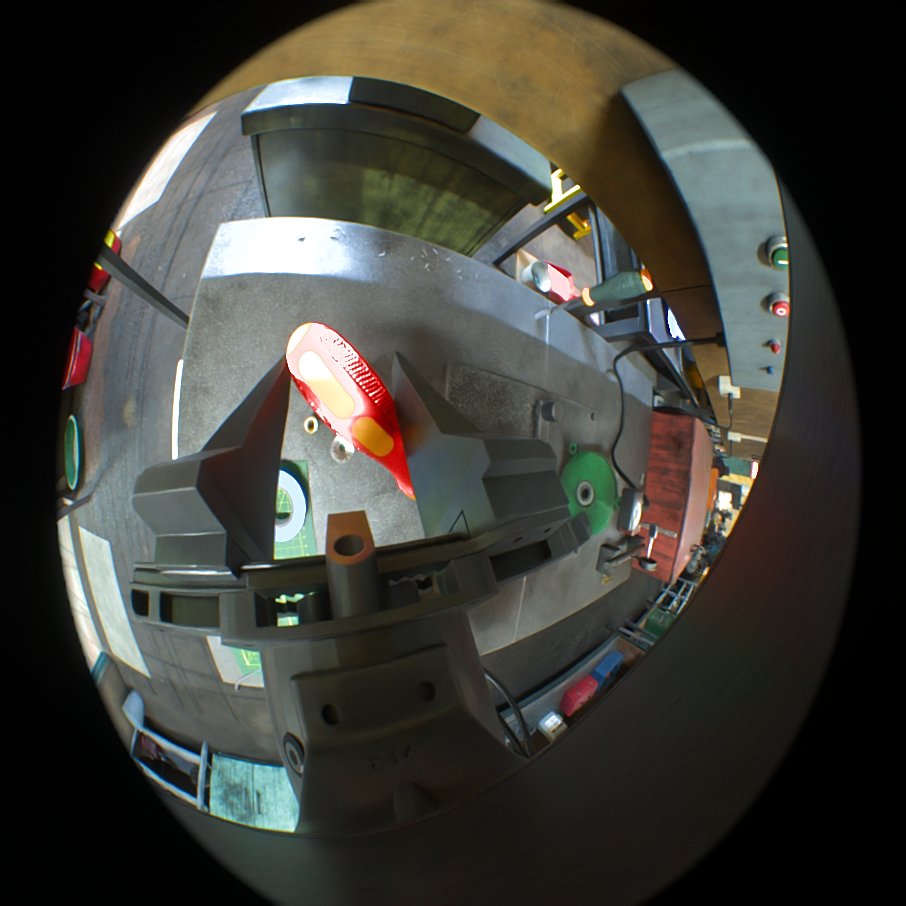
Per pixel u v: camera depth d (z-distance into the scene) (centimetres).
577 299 31.4
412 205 34.5
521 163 23.7
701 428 64.1
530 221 123.9
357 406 9.6
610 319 69.2
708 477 88.4
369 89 10.0
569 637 197.0
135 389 37.9
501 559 8.3
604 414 53.0
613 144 9.5
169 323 45.1
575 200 62.4
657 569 68.0
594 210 62.7
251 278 19.4
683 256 17.8
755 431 63.2
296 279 22.6
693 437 57.7
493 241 114.1
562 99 7.1
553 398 42.3
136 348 33.8
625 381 57.2
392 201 33.0
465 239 44.1
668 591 352.4
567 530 9.4
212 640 20.5
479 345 35.6
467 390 34.3
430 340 32.1
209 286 16.2
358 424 10.1
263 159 14.4
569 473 41.9
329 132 15.4
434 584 35.6
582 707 201.4
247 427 5.7
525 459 6.6
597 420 51.7
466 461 7.1
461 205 34.4
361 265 26.2
